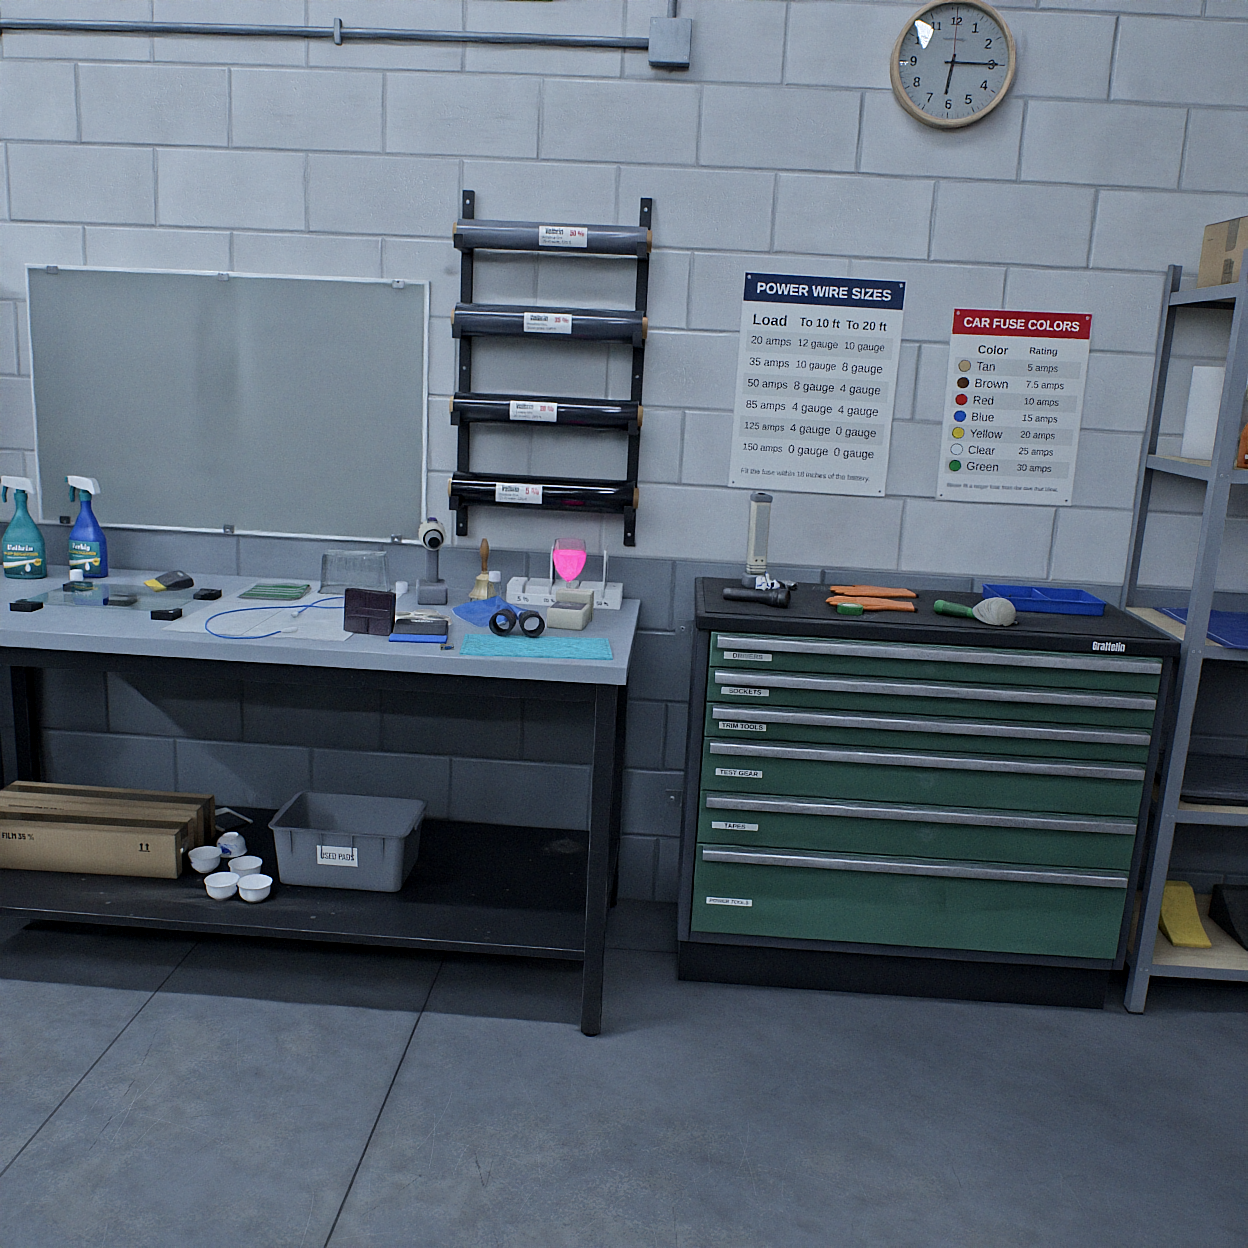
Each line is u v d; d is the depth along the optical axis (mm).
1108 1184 2278
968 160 2921
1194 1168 2336
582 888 2969
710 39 2892
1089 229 2941
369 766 3363
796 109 2917
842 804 2748
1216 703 3190
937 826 2764
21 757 3341
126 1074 2469
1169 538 3099
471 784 3359
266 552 3241
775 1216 2151
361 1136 2315
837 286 3000
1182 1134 2443
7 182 3059
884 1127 2425
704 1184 2228
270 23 2938
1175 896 3089
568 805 3357
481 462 3154
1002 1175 2292
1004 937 2817
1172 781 2776
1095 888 2777
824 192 2957
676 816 3346
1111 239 2943
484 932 2715
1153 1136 2432
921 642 2932
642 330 2955
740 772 2761
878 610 2798
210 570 3261
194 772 3397
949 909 2809
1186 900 3082
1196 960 2911
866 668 2690
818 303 3012
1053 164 2912
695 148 2950
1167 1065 2694
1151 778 2731
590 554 3193
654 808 3344
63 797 3070
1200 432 2918
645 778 3326
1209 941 2984
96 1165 2189
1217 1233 2154
